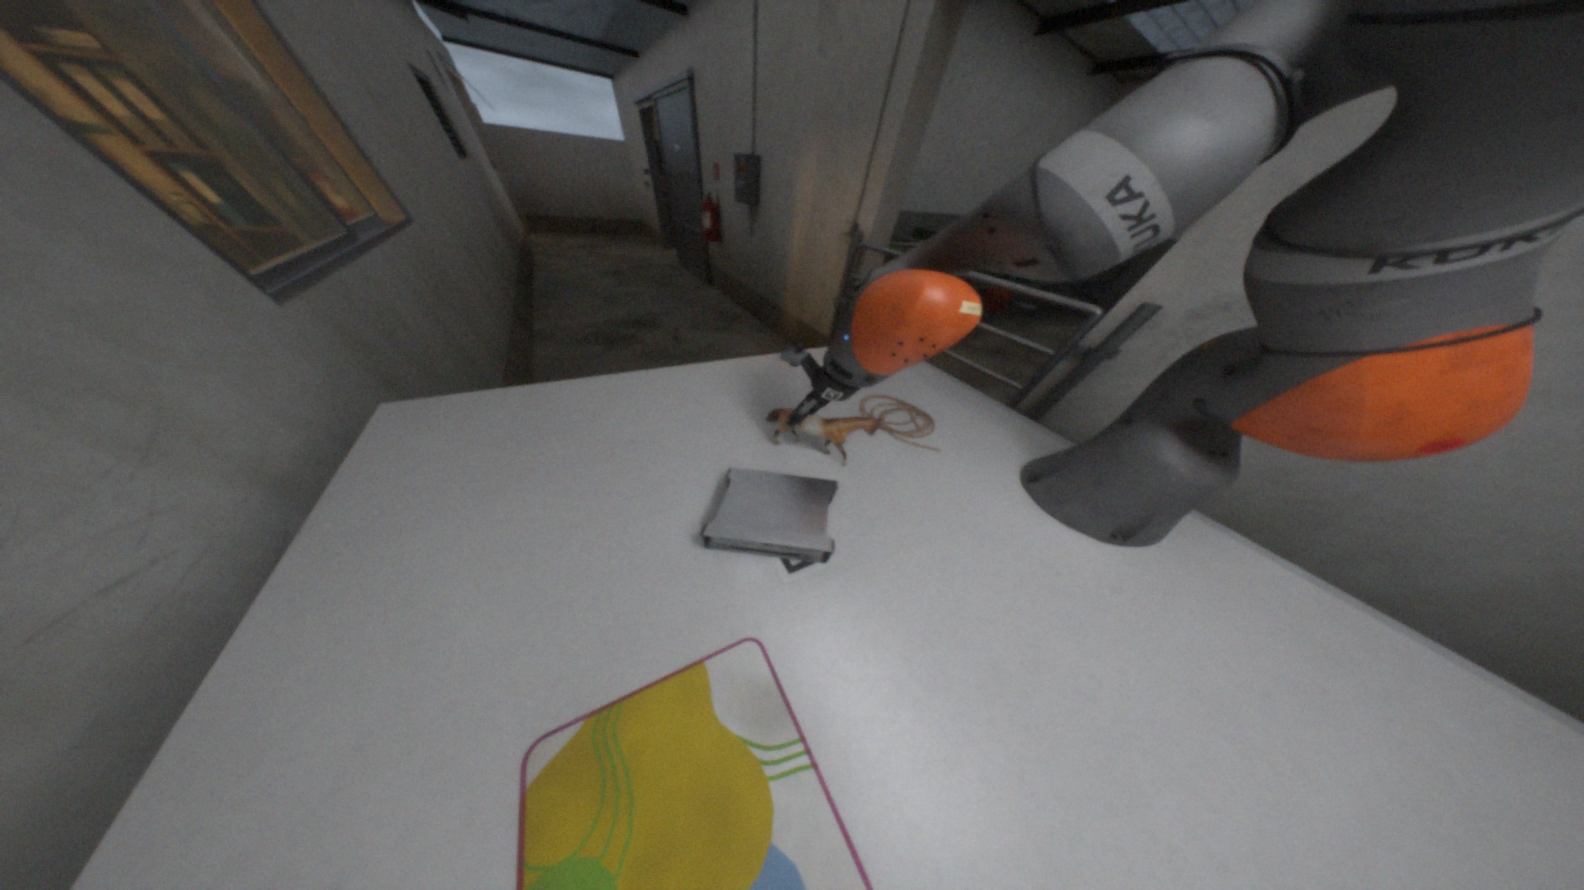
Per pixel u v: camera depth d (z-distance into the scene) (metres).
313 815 0.269
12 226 0.357
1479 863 0.303
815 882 0.263
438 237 1.521
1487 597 0.692
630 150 5.536
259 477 0.488
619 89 4.875
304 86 1.021
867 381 0.435
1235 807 0.319
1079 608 0.464
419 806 0.278
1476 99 0.180
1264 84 0.213
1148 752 0.346
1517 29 0.161
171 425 0.418
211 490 0.431
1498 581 0.677
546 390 0.776
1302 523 0.866
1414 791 0.339
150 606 0.349
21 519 0.299
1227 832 0.305
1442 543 0.714
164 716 0.332
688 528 0.513
